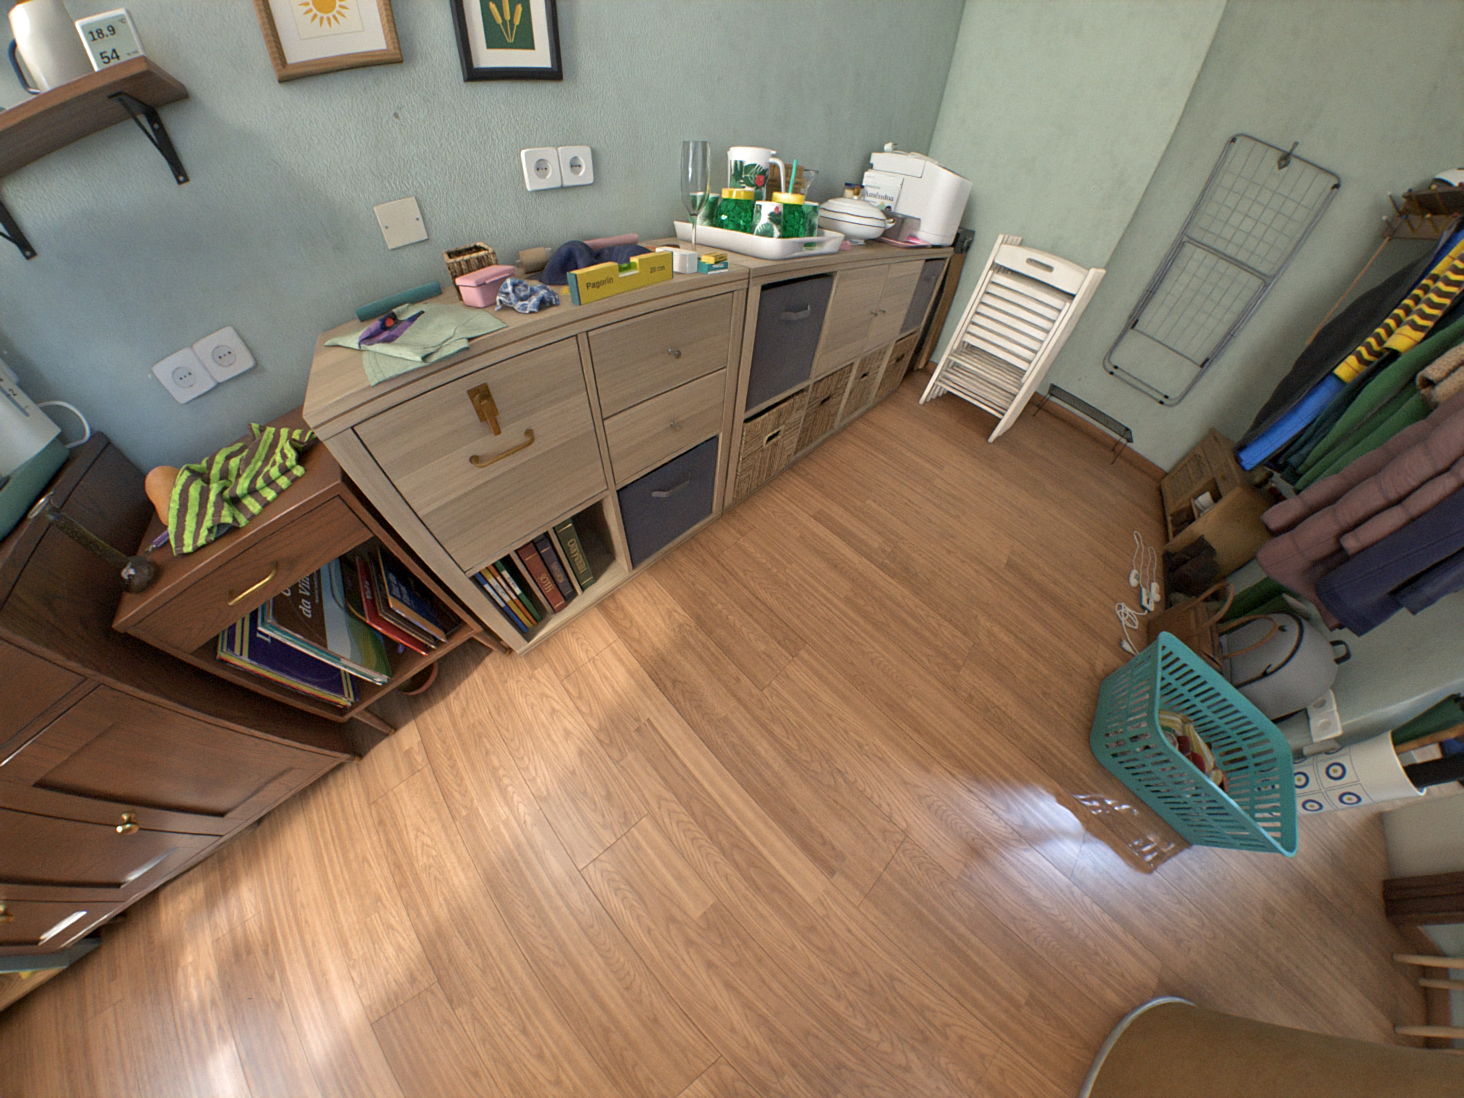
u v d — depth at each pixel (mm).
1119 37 571
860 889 566
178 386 359
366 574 627
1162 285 1102
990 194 1303
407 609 616
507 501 593
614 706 823
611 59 523
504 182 575
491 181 558
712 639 943
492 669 864
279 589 387
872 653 914
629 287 523
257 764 422
